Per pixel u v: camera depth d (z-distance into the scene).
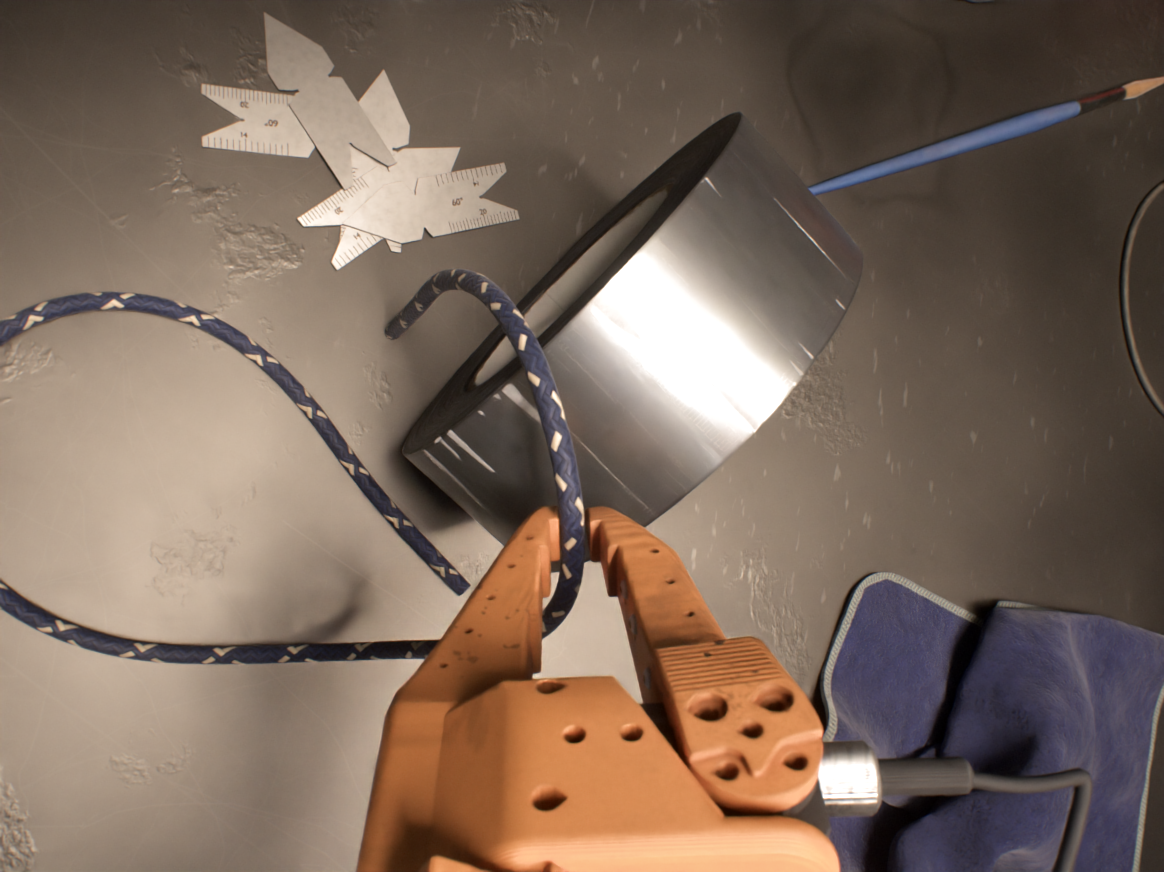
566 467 0.203
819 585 0.378
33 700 0.278
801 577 0.375
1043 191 0.437
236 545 0.301
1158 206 0.464
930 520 0.401
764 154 0.242
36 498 0.282
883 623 0.382
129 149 0.298
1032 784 0.152
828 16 0.400
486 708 0.147
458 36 0.340
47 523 0.282
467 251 0.335
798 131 0.391
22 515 0.280
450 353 0.330
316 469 0.311
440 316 0.330
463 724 0.147
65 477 0.285
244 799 0.296
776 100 0.388
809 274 0.232
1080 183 0.446
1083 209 0.446
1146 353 0.454
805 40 0.395
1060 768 0.348
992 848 0.340
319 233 0.317
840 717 0.362
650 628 0.176
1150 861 0.431
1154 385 0.454
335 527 0.312
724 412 0.221
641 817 0.127
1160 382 0.456
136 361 0.294
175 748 0.290
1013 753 0.362
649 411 0.219
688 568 0.358
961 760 0.153
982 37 0.431
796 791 0.133
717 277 0.219
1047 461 0.426
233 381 0.304
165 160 0.301
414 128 0.332
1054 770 0.347
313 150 0.318
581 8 0.359
